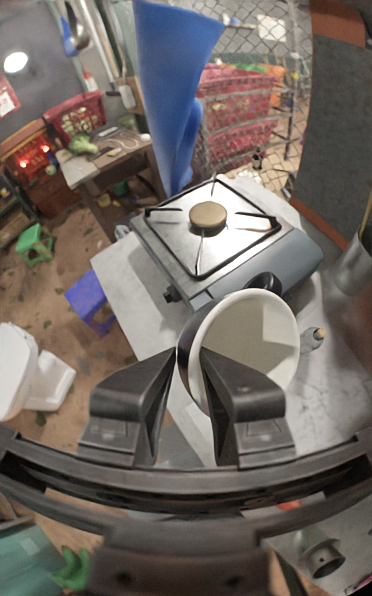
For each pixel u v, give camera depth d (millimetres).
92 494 51
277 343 156
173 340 419
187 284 373
